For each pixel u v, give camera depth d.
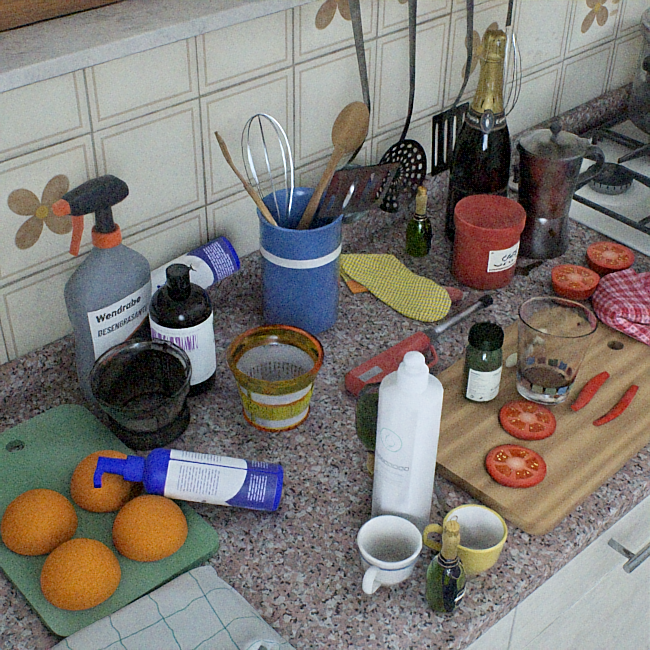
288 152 1.385
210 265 1.286
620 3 1.770
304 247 1.264
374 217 1.545
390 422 0.973
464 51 1.541
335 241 1.287
